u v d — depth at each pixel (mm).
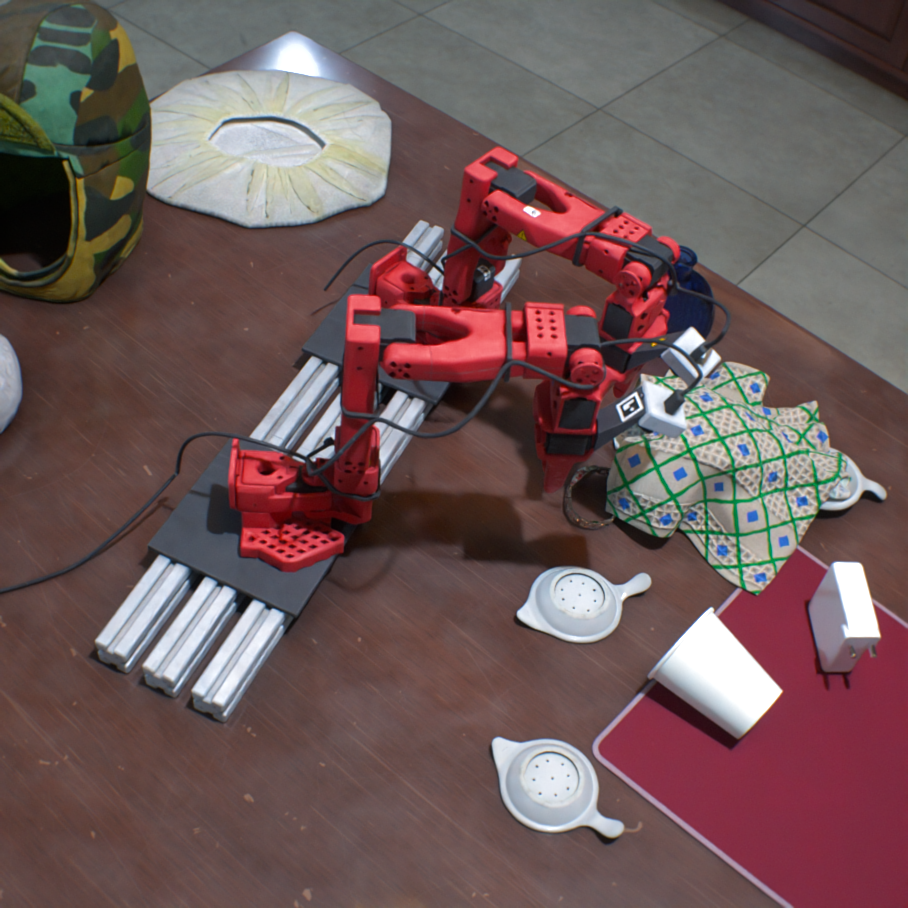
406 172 1475
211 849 918
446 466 1187
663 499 1114
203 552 1051
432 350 890
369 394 923
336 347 1223
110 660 1003
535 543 1138
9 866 888
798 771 1006
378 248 1380
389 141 1498
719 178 2884
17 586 1046
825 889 938
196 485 1097
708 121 3040
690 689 1000
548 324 907
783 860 952
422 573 1105
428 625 1070
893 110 3197
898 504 1213
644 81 3130
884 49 3151
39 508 1107
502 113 2963
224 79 1553
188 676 1007
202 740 977
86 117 1158
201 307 1293
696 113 3058
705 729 1026
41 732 964
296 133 1506
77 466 1142
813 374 1321
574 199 1021
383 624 1066
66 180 1383
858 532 1184
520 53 3155
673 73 3173
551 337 898
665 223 2747
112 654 992
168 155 1432
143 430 1178
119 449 1160
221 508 1083
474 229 1058
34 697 984
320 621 1062
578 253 989
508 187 1022
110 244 1247
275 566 1050
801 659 1080
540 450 970
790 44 3360
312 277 1339
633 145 2932
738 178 2893
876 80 3269
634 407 935
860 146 3055
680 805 978
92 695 992
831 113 3142
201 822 932
